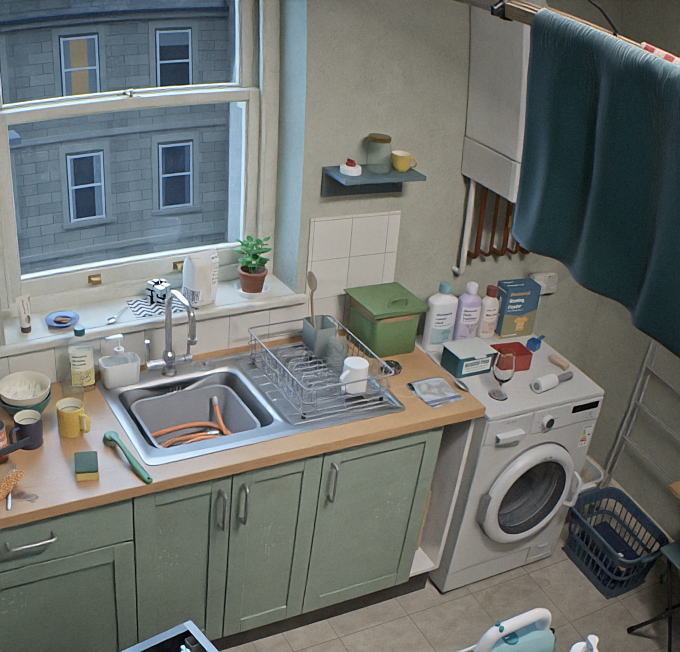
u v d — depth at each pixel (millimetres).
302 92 2511
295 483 2692
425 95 2607
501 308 3133
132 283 2945
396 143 2702
